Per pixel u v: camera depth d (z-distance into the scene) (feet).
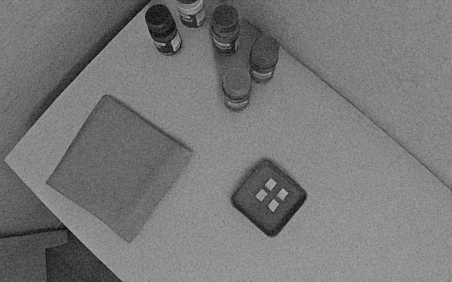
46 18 1.974
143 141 1.849
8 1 1.651
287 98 1.929
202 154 1.881
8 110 2.239
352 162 1.868
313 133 1.896
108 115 1.874
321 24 1.518
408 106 1.533
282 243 1.802
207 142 1.892
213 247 1.801
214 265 1.786
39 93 2.410
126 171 1.836
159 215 1.830
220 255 1.794
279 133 1.897
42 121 1.919
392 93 1.547
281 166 1.868
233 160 1.875
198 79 1.950
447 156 1.606
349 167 1.864
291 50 1.932
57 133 1.906
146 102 1.931
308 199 1.838
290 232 1.811
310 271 1.776
